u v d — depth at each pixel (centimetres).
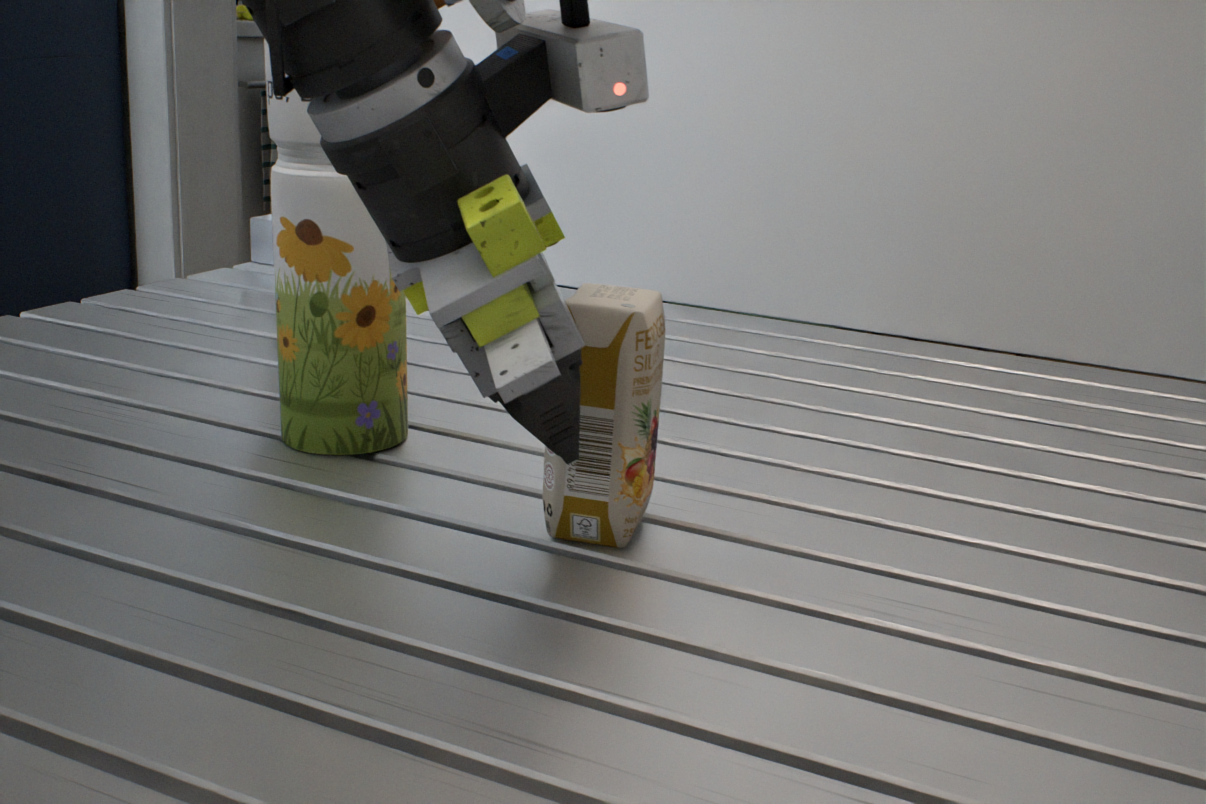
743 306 99.4
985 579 54.5
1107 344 88.7
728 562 54.9
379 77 46.3
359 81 46.3
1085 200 87.2
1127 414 78.5
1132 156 85.3
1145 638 49.9
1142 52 83.7
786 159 95.4
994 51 87.5
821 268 96.1
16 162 225.6
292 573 51.9
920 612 51.2
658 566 54.2
